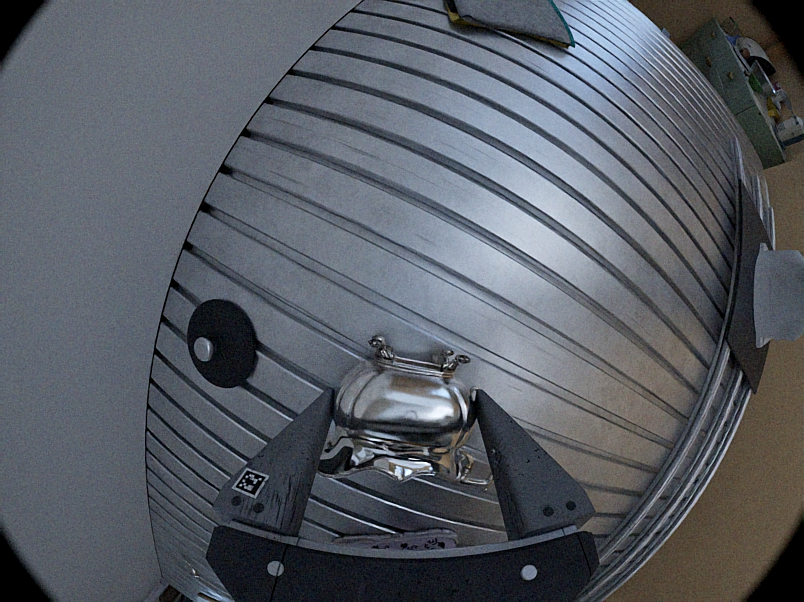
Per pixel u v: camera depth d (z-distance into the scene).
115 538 0.119
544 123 0.187
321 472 0.127
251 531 0.065
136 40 0.051
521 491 0.080
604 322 0.191
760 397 0.212
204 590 0.218
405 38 0.186
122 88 0.065
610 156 0.186
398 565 0.055
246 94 0.166
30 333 0.055
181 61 0.090
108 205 0.100
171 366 0.205
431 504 0.199
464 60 0.187
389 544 0.187
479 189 0.190
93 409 0.120
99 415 0.128
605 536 0.203
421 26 0.191
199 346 0.170
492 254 0.192
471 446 0.196
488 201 0.190
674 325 0.191
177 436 0.203
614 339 0.191
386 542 0.190
